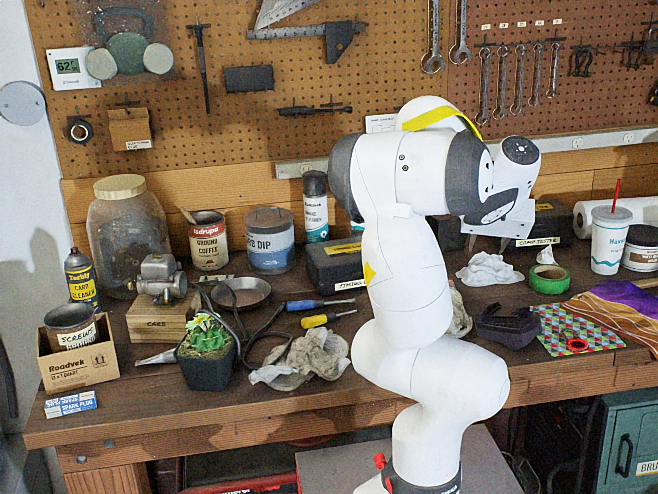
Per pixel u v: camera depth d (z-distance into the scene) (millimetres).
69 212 1906
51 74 1729
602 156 2099
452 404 1012
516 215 1368
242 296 1766
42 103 1758
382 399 1445
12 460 2078
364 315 1677
